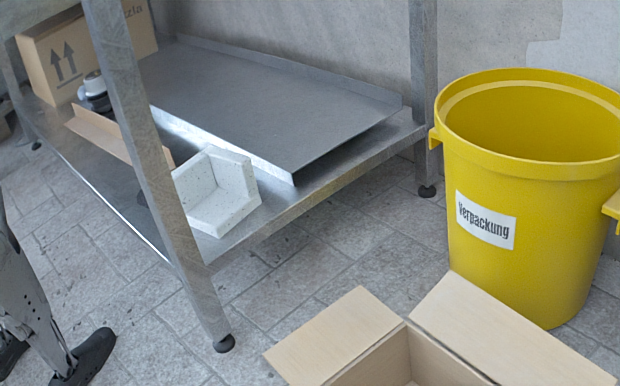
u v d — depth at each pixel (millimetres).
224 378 919
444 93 838
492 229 819
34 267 1118
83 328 989
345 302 822
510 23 934
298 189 954
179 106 1158
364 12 1138
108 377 910
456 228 894
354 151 1036
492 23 959
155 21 1795
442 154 1277
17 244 689
